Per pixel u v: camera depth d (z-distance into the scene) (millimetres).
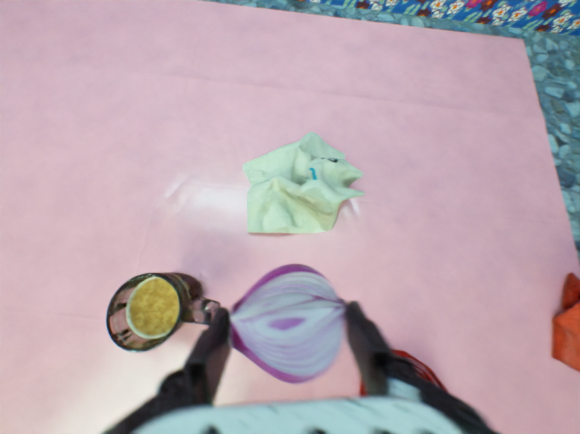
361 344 101
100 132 343
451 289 306
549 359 288
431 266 313
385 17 443
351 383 270
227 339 118
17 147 330
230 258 302
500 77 414
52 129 340
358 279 303
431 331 289
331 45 414
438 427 52
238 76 384
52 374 257
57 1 410
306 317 125
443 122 380
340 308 133
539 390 278
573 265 324
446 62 417
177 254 300
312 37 417
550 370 284
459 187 348
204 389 88
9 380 254
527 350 289
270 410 57
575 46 448
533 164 367
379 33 429
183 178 330
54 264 289
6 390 251
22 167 322
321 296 130
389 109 381
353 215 327
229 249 305
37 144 333
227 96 372
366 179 344
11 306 273
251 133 356
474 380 277
